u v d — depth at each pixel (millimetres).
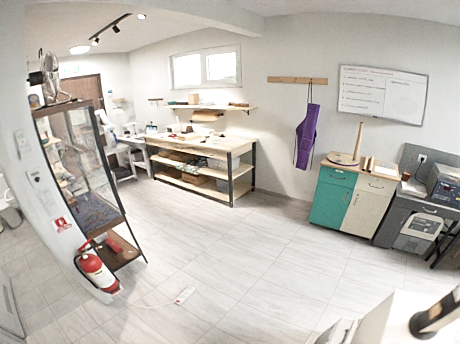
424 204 1380
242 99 2542
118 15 1384
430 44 1090
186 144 2596
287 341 1071
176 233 2256
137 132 3834
